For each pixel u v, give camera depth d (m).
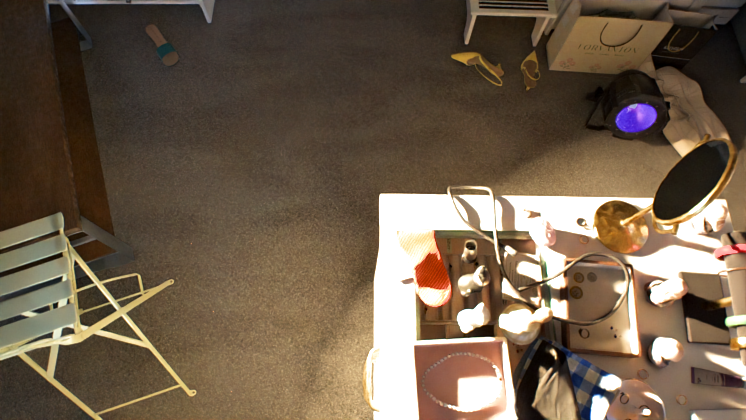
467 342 0.917
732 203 2.068
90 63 2.252
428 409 0.894
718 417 0.885
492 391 0.908
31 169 1.570
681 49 2.186
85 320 1.834
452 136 2.152
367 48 2.312
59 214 1.189
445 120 2.181
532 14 2.121
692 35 2.112
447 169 2.094
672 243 1.026
